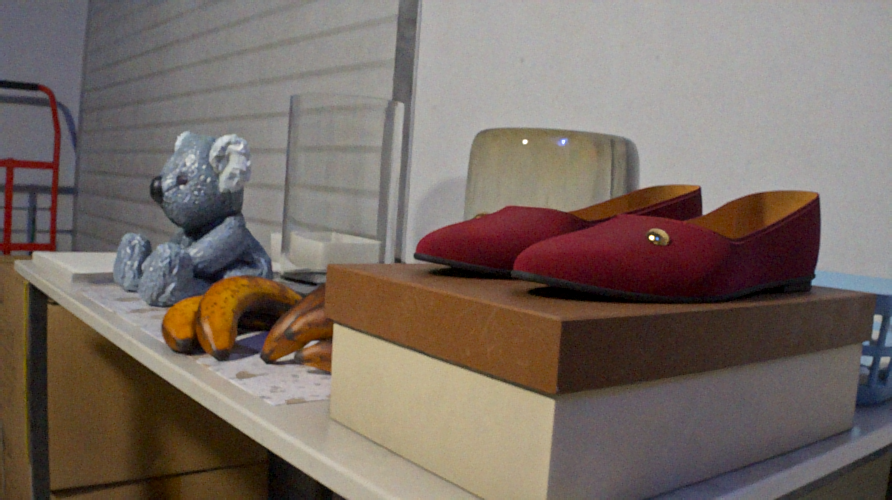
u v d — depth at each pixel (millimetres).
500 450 367
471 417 384
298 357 593
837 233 793
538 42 1129
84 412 1299
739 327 415
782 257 476
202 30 2064
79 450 1296
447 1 1287
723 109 900
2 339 1535
